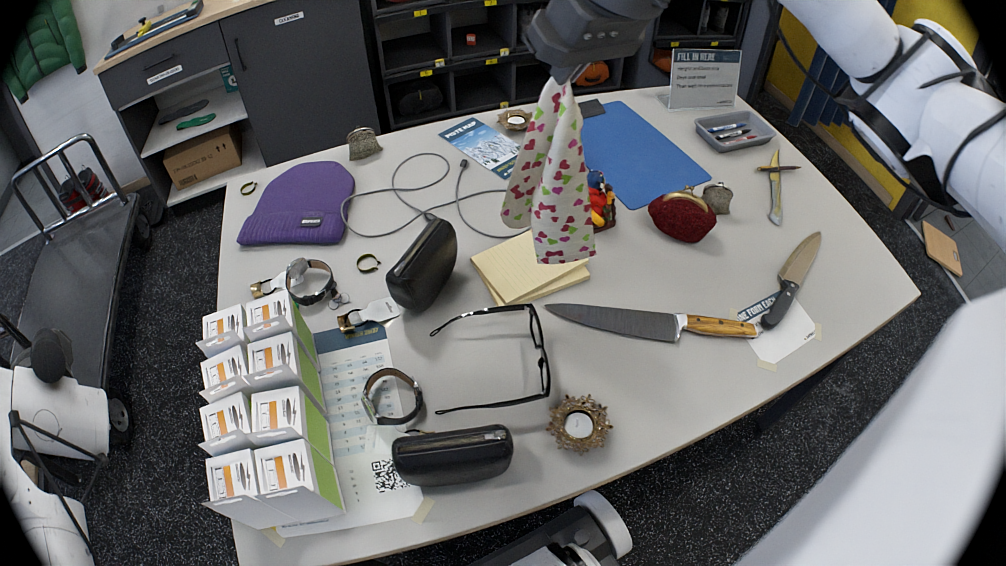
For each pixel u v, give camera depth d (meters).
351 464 0.561
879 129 0.269
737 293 0.725
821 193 0.892
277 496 0.412
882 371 1.394
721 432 1.313
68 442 0.228
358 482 0.547
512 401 0.578
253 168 1.931
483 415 0.608
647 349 0.665
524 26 1.941
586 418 0.589
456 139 0.967
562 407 0.592
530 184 0.586
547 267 0.732
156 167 1.740
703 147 0.970
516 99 2.205
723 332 0.663
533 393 0.627
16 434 0.202
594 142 0.962
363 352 0.664
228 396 0.489
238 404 0.484
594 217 0.773
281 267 0.762
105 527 1.026
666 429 0.589
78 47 1.284
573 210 0.586
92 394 0.280
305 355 0.586
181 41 1.310
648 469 1.257
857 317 0.687
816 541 0.050
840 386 1.375
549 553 0.582
